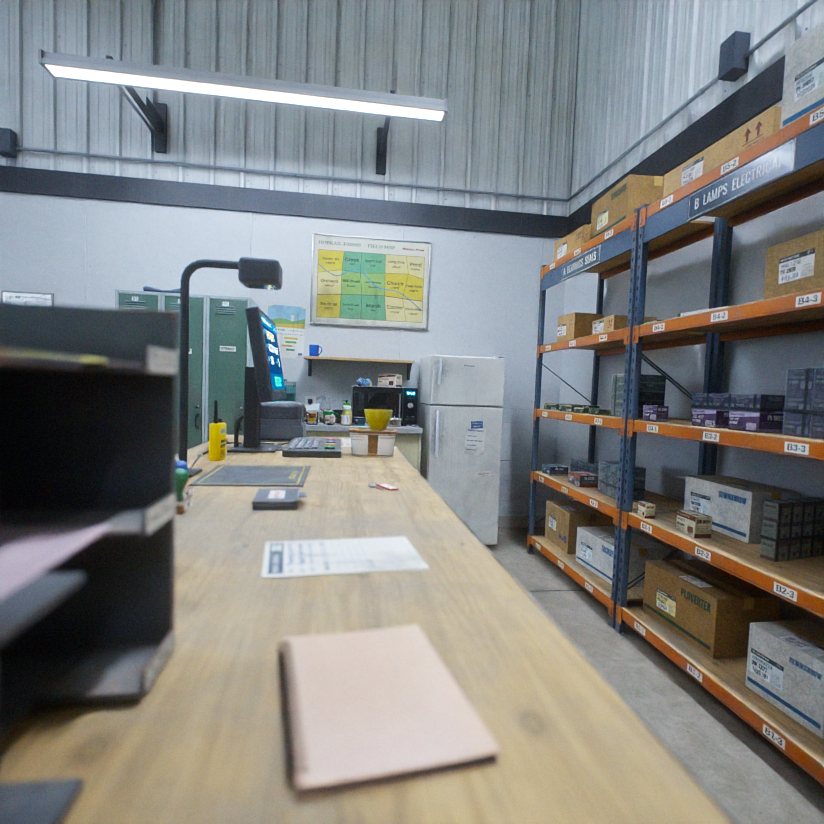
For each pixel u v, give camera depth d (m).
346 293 4.120
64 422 0.416
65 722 0.350
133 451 0.425
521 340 4.368
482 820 0.282
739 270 2.466
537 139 4.283
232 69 3.905
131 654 0.417
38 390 0.411
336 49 4.003
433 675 0.409
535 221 4.301
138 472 0.426
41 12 3.695
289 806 0.287
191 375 3.546
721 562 1.863
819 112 1.526
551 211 4.336
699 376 2.720
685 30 2.910
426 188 4.138
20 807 0.266
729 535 2.106
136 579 0.431
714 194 1.947
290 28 3.949
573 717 0.375
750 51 2.382
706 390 2.576
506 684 0.415
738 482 2.219
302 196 4.016
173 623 0.443
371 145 4.090
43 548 0.311
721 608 2.024
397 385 3.969
